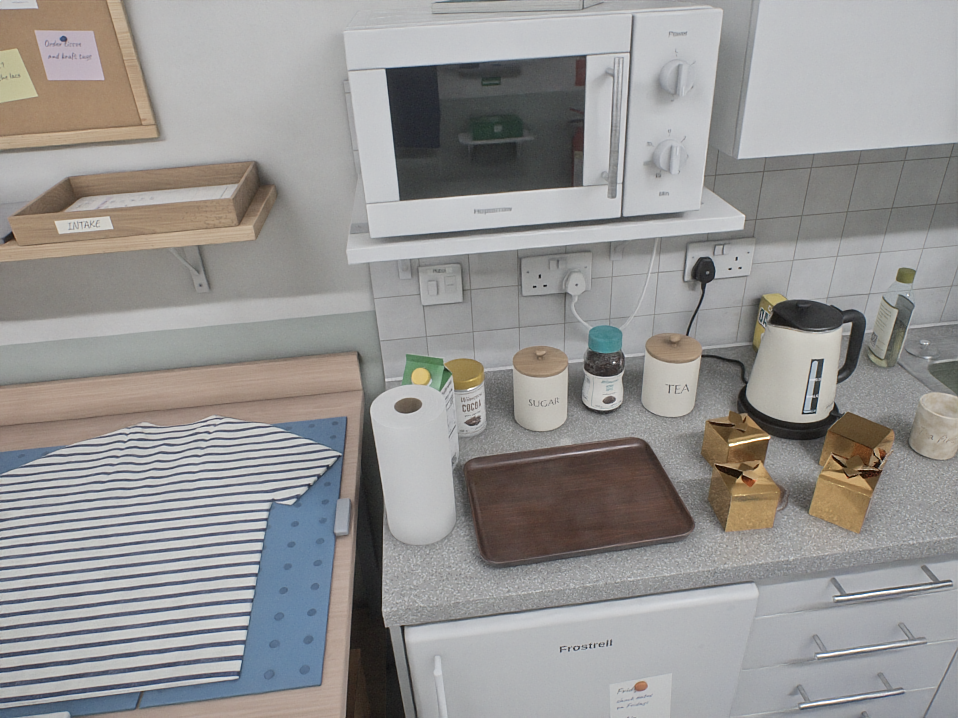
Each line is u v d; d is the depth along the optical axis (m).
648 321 1.487
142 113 1.153
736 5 0.945
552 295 1.428
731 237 1.408
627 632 1.041
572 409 1.360
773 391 1.235
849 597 1.068
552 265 1.378
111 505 1.177
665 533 1.054
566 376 1.273
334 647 0.922
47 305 1.321
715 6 1.008
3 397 1.385
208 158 1.219
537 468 1.201
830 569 1.028
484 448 1.265
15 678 0.890
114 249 1.046
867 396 1.350
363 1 1.123
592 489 1.148
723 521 1.059
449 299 1.396
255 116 1.193
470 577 1.003
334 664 0.900
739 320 1.513
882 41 0.929
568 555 1.014
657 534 1.053
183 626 0.951
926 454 1.179
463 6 0.916
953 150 1.367
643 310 1.472
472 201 0.898
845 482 1.024
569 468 1.197
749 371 1.449
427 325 1.430
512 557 1.027
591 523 1.080
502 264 1.380
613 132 0.831
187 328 1.379
